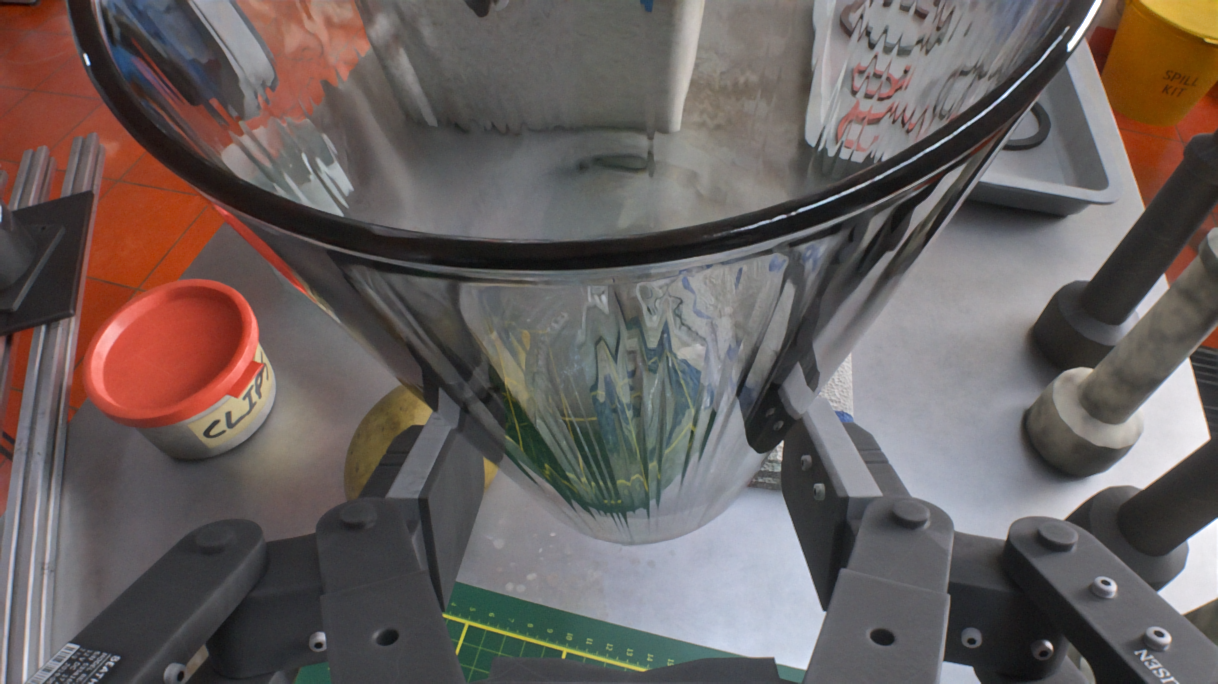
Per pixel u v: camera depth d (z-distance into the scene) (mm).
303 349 446
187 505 379
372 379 433
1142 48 1926
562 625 342
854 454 114
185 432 370
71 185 516
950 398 427
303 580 93
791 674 328
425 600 76
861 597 75
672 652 334
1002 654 91
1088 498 356
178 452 387
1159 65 1910
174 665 75
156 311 397
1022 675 91
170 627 77
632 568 363
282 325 458
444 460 115
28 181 518
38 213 486
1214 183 324
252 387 391
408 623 72
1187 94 1942
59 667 70
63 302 434
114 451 399
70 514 373
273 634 93
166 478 389
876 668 65
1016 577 89
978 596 90
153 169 1890
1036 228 520
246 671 94
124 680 69
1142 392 343
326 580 86
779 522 378
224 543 90
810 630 343
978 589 90
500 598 350
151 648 74
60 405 407
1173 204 344
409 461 115
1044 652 88
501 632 339
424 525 107
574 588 356
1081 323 414
